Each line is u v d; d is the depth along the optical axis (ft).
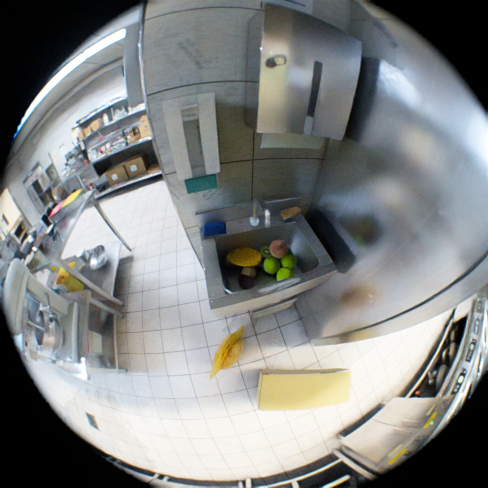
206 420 1.939
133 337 3.008
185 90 0.779
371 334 1.366
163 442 1.094
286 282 1.557
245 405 2.335
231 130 1.205
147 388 2.178
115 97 3.798
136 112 5.355
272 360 3.121
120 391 1.798
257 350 3.278
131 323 3.250
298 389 2.143
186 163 1.046
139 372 2.413
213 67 0.687
